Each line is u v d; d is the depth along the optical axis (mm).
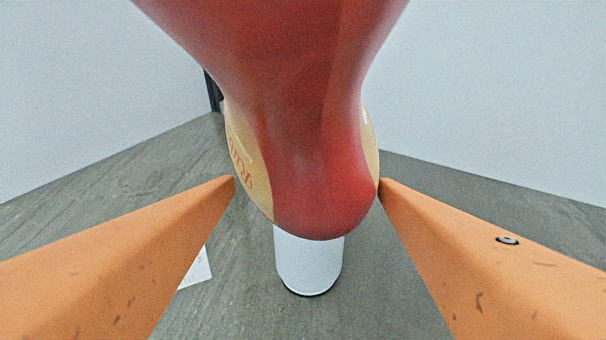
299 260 272
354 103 68
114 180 491
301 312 292
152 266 57
